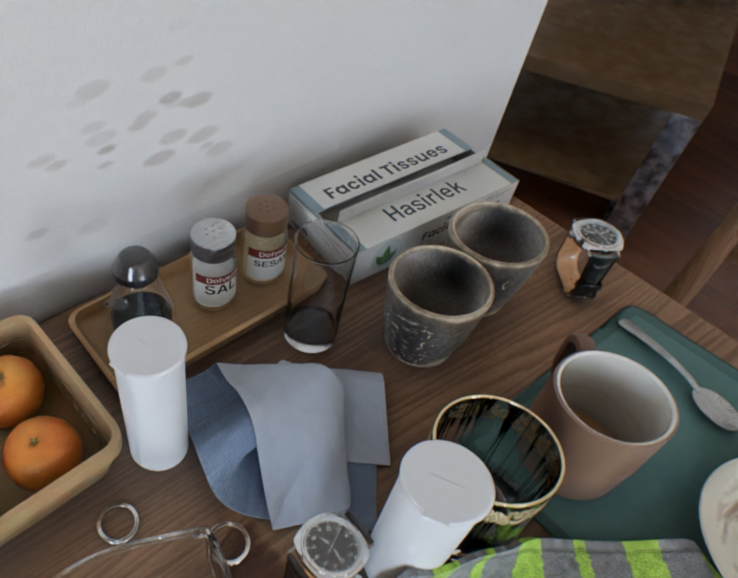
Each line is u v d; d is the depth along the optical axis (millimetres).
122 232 627
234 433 494
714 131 2067
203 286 597
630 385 487
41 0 439
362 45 656
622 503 503
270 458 501
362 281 660
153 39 509
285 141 682
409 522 379
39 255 584
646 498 506
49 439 483
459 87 811
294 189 686
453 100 823
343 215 648
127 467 523
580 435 446
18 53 453
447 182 694
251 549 479
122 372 420
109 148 553
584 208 1817
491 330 618
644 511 499
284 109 649
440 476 373
